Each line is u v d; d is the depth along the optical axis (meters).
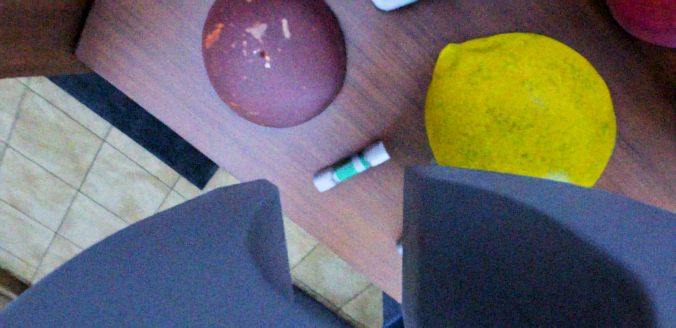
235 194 0.065
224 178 1.142
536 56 0.113
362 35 0.168
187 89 0.191
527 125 0.111
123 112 1.070
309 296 1.337
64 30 0.179
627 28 0.129
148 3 0.173
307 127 0.193
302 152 0.201
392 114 0.184
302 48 0.148
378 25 0.165
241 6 0.144
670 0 0.106
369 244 0.225
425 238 0.073
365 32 0.167
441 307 0.071
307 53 0.149
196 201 0.063
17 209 1.318
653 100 0.166
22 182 1.254
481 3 0.156
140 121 1.077
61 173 1.214
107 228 1.310
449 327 0.069
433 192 0.067
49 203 1.286
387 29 0.165
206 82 0.188
